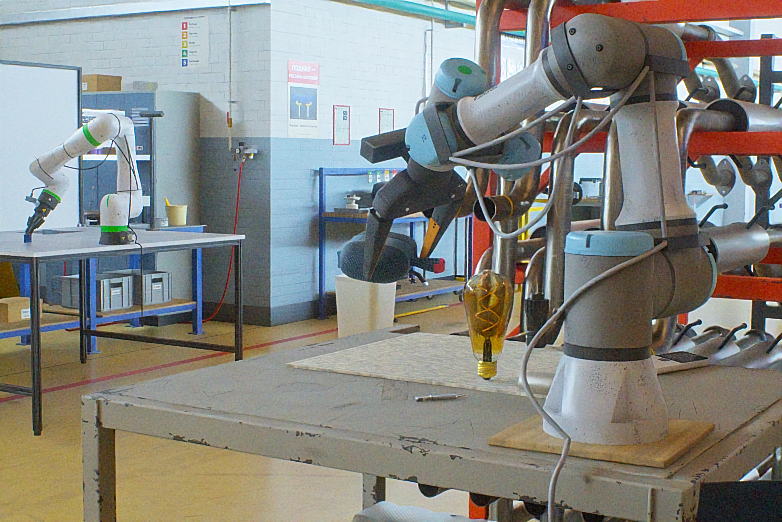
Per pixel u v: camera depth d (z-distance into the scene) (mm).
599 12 2219
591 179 13559
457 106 1326
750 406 1392
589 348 1185
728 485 1012
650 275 1191
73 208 7335
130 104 9001
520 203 2101
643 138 1280
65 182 6105
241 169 8978
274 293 9116
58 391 6544
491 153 1389
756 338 2947
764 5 2058
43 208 6045
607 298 1174
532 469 1122
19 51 10360
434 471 1179
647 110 1276
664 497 1054
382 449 1210
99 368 7262
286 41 9075
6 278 10449
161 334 8663
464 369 1599
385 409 1362
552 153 2161
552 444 1167
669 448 1153
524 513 2438
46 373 7078
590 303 1180
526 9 2297
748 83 3363
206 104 9279
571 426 1181
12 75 6873
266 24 8918
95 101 9193
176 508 4396
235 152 9058
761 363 2500
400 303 10618
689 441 1182
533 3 2165
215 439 1328
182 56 9371
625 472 1100
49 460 5065
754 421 1321
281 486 4705
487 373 1512
